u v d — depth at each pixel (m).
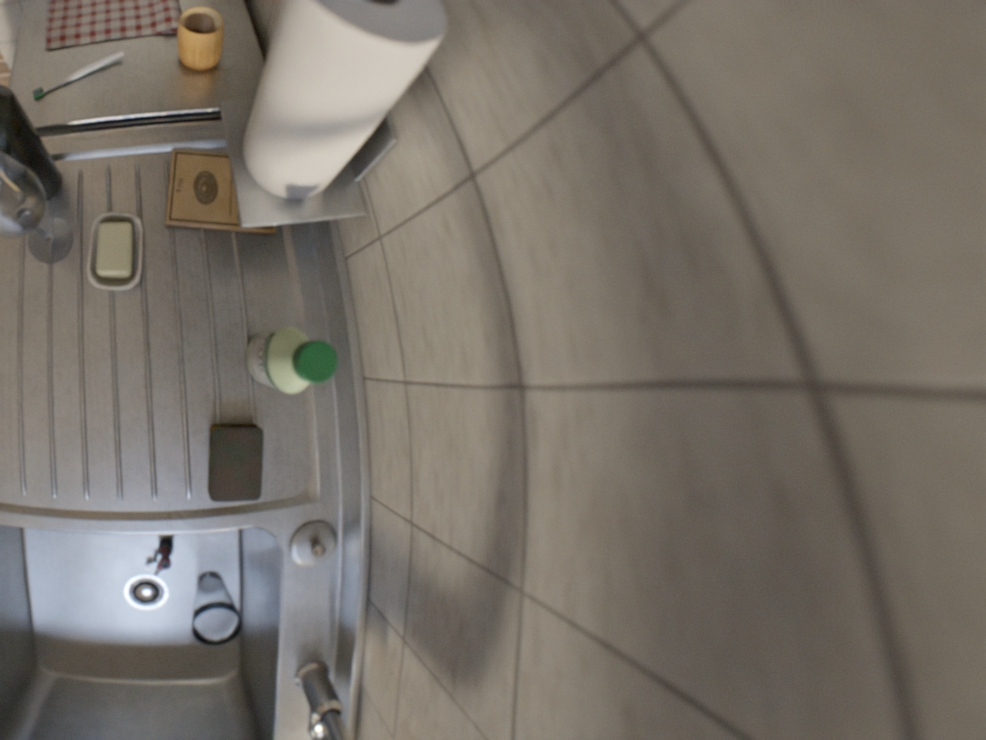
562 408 0.115
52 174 0.530
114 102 0.621
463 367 0.211
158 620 0.503
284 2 0.223
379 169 0.339
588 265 0.112
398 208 0.310
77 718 0.330
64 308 0.508
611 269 0.097
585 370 0.105
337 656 0.258
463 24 0.191
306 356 0.274
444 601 0.153
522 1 0.135
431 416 0.242
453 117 0.221
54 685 0.414
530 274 0.155
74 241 0.544
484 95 0.186
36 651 0.475
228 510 0.383
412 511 0.237
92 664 0.459
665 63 0.061
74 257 0.535
